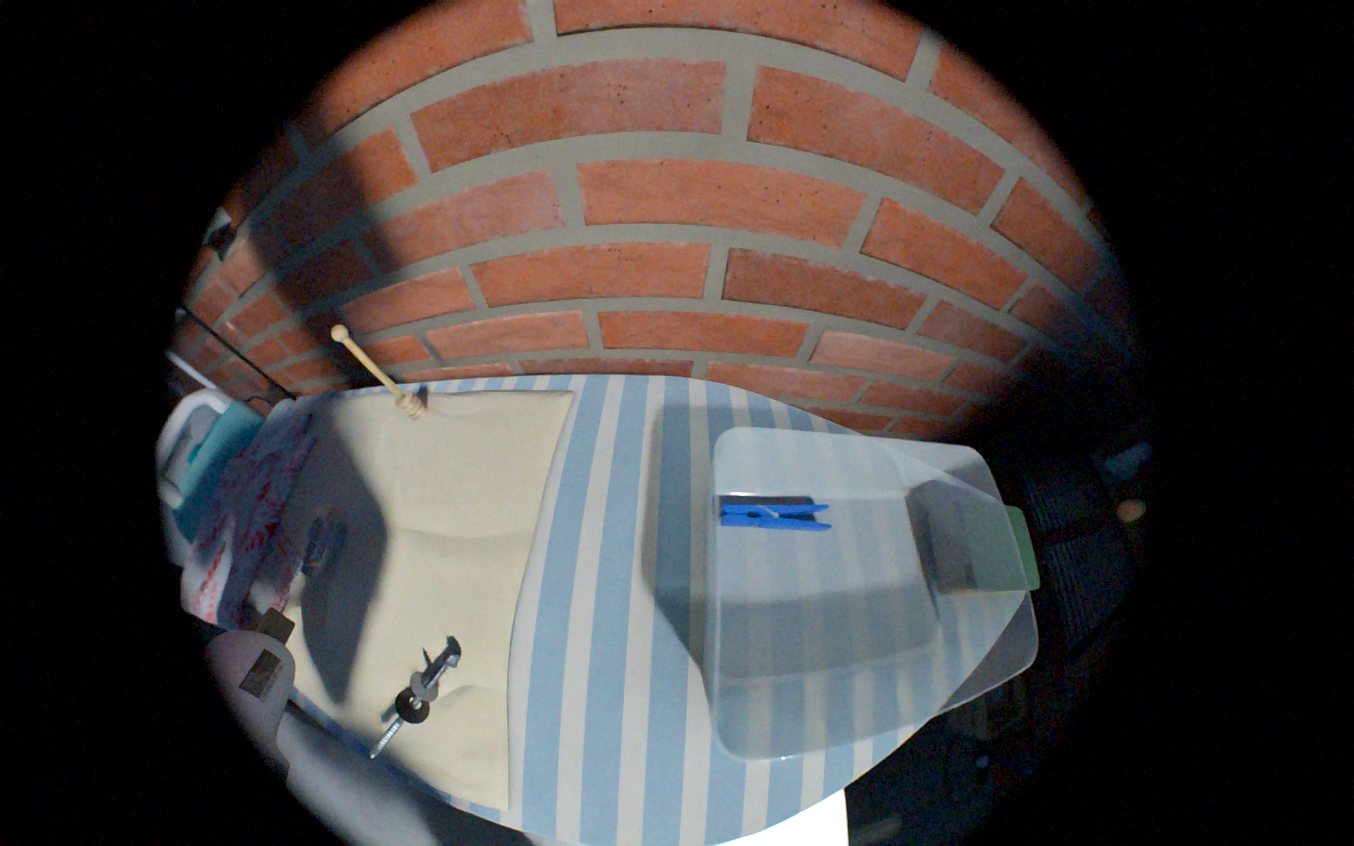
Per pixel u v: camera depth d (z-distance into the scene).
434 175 0.131
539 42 0.066
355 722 0.080
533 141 0.125
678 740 0.102
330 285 0.187
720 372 0.343
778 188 0.153
